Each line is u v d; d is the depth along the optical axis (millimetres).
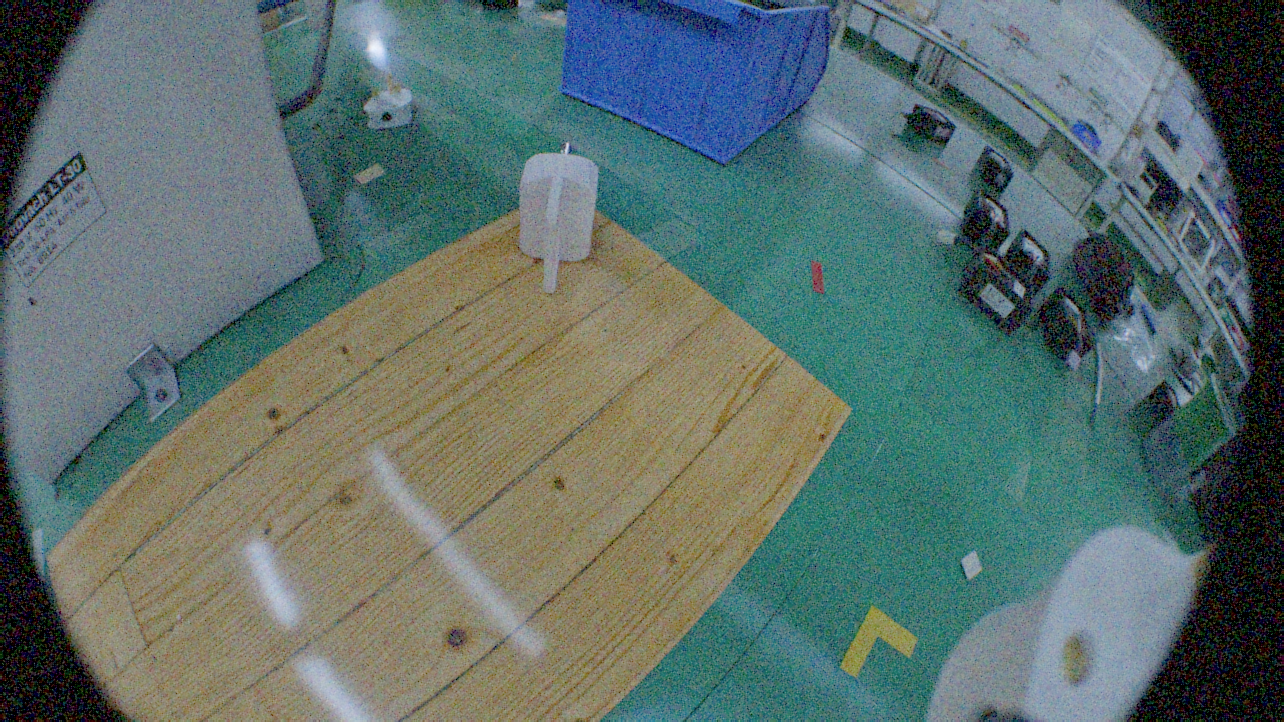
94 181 104
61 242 97
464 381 235
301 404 210
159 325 180
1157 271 2900
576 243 283
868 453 243
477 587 176
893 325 312
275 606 147
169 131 132
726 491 219
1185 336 1478
